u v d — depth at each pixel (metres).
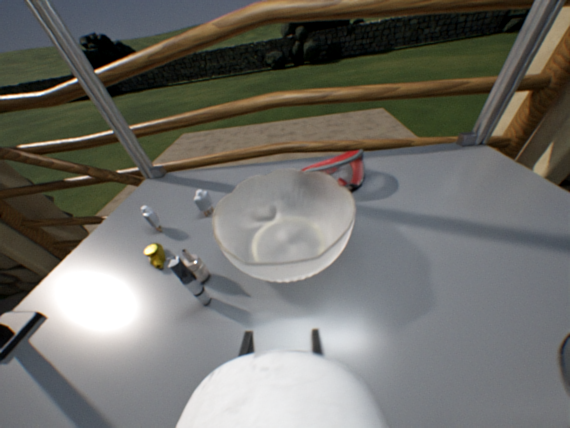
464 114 2.696
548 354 0.206
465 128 2.394
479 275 0.274
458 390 0.196
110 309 0.310
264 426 0.054
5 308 1.298
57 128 5.594
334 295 0.280
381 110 3.131
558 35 0.579
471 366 0.207
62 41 0.410
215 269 0.339
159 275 0.345
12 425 0.221
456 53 6.067
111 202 2.128
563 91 0.577
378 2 0.453
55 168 0.720
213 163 0.738
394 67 5.723
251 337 0.106
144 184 0.603
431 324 0.239
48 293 0.348
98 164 3.109
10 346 0.281
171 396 0.221
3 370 0.264
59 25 0.408
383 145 0.673
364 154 0.563
